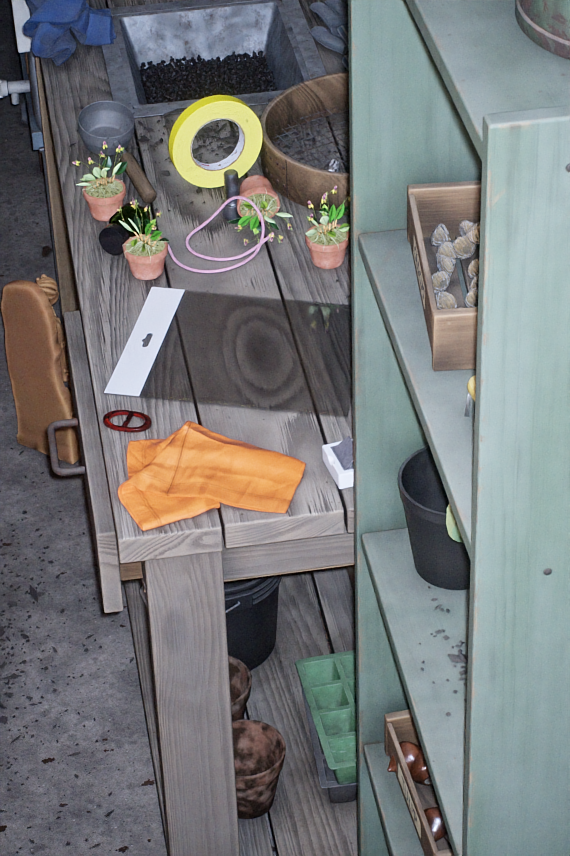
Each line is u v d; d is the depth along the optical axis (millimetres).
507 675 1823
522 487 1706
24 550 3760
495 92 1612
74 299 3979
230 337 2736
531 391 1653
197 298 2809
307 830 2972
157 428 2587
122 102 3229
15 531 3802
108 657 3538
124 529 2438
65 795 3296
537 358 1635
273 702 3173
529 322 1615
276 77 3427
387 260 2122
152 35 3472
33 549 3762
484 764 1881
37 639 3577
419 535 2276
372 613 2463
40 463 3955
